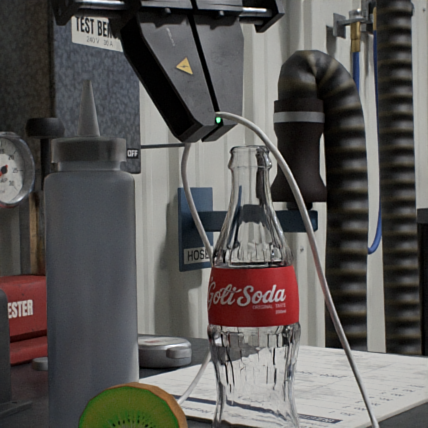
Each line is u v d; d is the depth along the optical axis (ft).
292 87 4.837
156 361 2.671
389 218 5.972
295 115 4.814
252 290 1.670
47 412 2.157
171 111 1.828
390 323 5.965
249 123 1.740
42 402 2.262
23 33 3.890
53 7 1.766
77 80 3.913
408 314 5.927
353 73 6.874
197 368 2.609
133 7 1.781
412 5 7.220
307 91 4.840
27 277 3.056
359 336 4.882
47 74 3.830
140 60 1.831
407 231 5.946
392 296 5.958
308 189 4.809
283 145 4.876
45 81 3.837
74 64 3.898
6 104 3.953
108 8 1.771
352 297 4.869
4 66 3.952
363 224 4.905
